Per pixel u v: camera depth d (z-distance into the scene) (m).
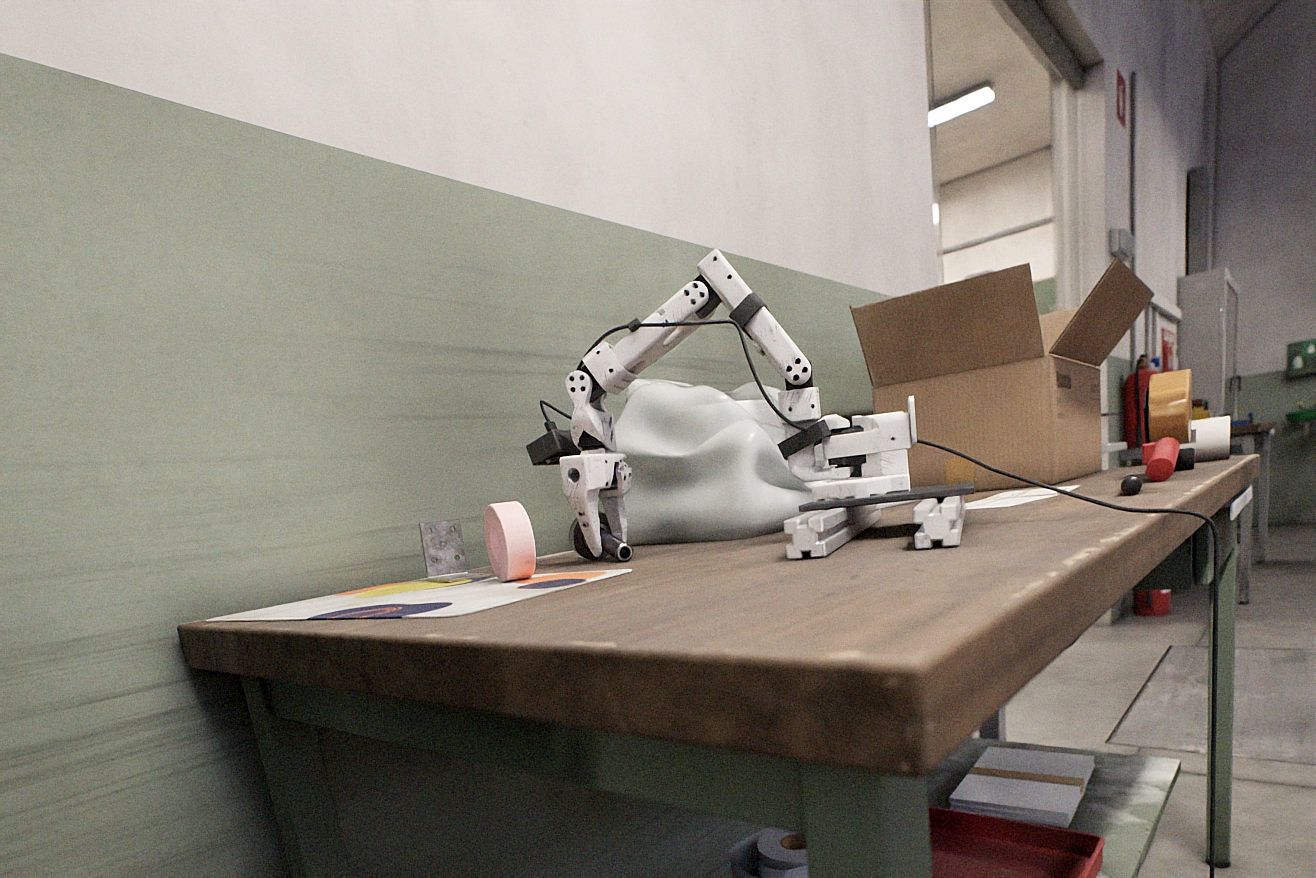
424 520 0.863
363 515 0.808
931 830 1.434
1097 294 1.139
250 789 0.730
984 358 1.218
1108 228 3.422
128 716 0.654
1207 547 1.107
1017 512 0.766
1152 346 4.356
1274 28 5.833
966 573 0.408
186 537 0.682
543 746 0.427
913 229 1.838
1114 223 3.511
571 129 1.009
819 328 1.515
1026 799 1.456
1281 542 5.635
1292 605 3.715
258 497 0.727
